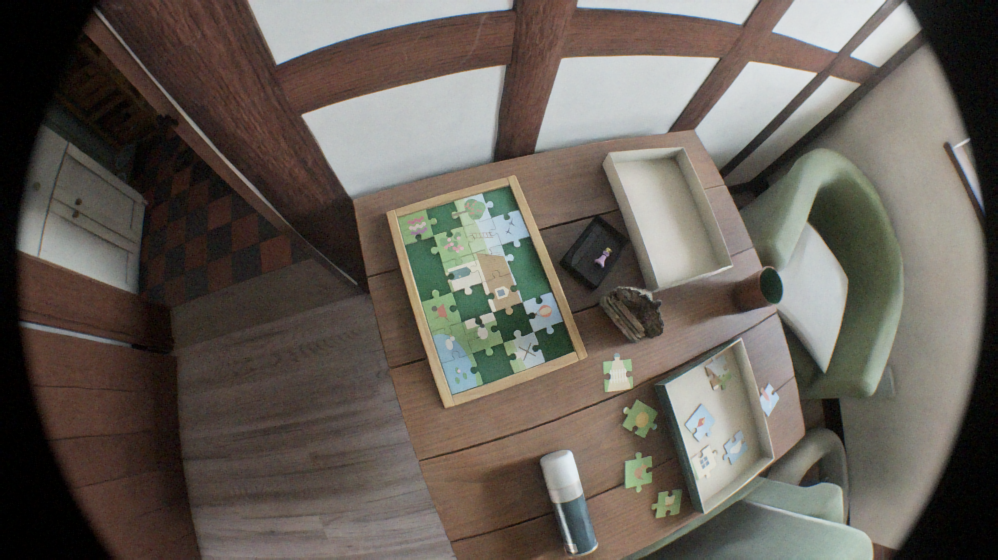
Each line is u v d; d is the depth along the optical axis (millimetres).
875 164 823
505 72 493
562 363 555
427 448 513
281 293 1268
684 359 584
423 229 602
